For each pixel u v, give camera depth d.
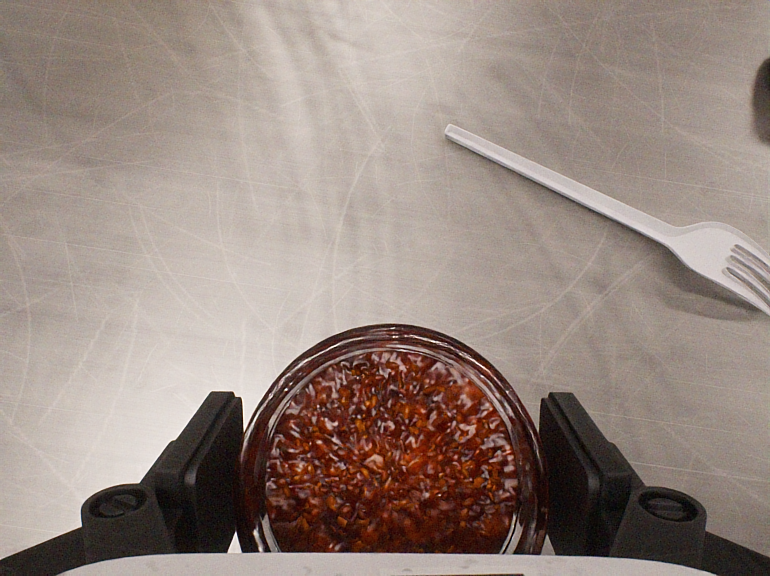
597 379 0.337
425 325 0.339
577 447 0.122
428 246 0.352
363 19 0.393
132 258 0.338
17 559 0.100
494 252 0.354
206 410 0.137
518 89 0.386
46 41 0.372
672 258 0.361
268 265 0.342
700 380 0.341
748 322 0.353
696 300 0.355
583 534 0.116
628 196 0.371
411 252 0.351
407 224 0.355
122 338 0.325
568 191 0.366
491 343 0.339
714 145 0.385
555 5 0.407
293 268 0.343
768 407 0.340
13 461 0.305
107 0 0.383
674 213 0.370
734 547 0.102
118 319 0.328
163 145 0.358
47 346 0.321
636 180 0.374
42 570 0.098
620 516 0.111
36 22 0.375
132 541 0.096
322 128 0.369
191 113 0.365
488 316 0.343
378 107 0.376
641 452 0.328
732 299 0.357
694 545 0.094
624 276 0.356
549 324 0.344
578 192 0.366
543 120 0.381
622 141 0.381
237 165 0.358
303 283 0.341
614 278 0.355
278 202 0.353
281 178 0.358
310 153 0.364
